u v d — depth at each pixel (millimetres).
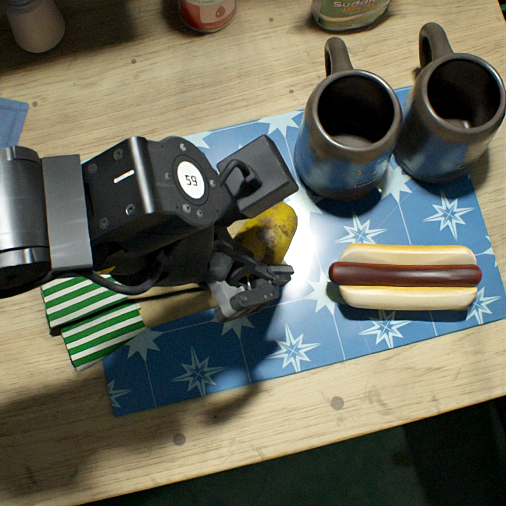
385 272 826
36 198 488
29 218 479
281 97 909
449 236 877
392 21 931
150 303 850
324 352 849
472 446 1678
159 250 571
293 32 925
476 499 1655
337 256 870
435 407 842
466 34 930
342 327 855
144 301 851
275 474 1660
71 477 821
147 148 496
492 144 903
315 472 1662
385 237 875
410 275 828
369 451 1673
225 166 609
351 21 903
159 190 493
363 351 850
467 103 873
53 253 480
